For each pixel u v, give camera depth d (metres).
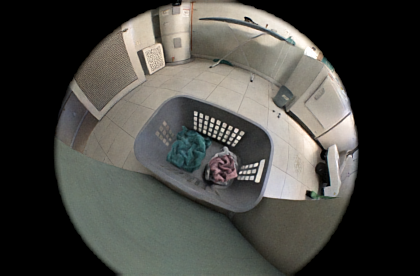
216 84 0.869
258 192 0.305
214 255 0.101
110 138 0.606
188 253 0.090
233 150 0.625
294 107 0.672
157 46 0.608
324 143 0.597
